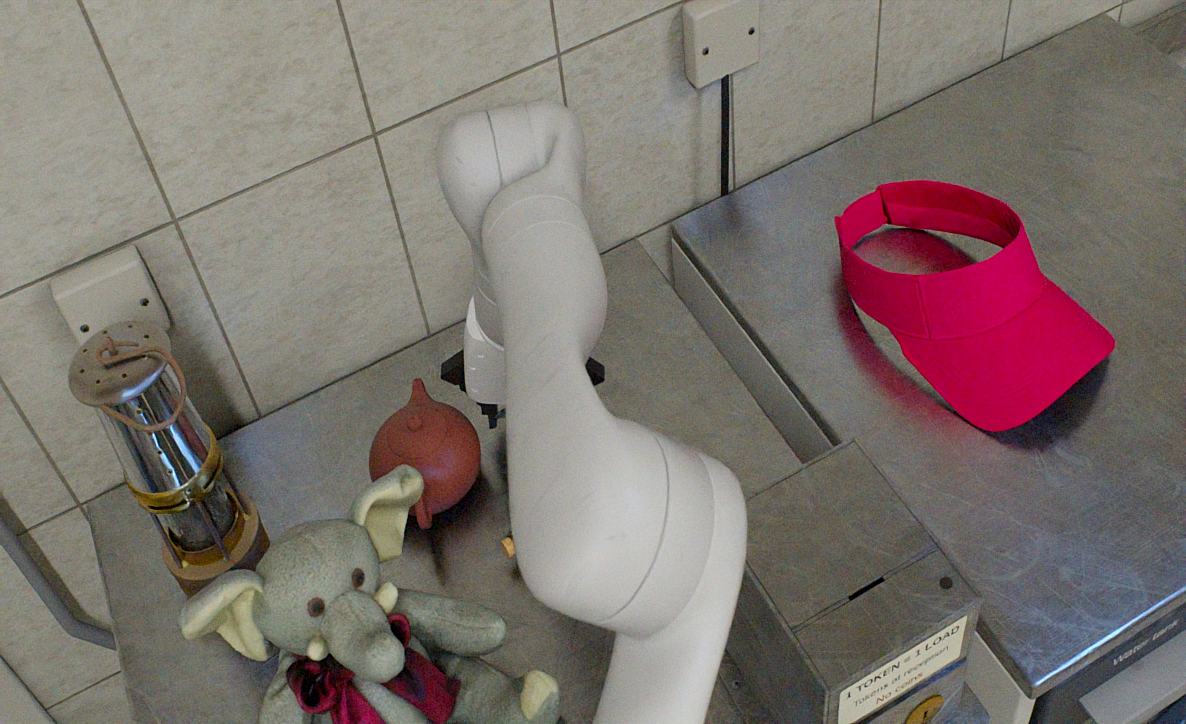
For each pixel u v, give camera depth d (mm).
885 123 1359
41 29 936
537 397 610
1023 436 1068
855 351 1153
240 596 846
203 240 1114
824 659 789
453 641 937
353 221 1181
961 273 1068
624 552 543
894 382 1124
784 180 1318
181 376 890
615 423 570
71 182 1021
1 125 965
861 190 1294
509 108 810
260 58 1036
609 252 1280
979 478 1046
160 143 1038
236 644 887
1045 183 1267
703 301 1292
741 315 1205
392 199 1187
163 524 1120
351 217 1177
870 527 848
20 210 1014
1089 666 957
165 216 1081
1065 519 1010
